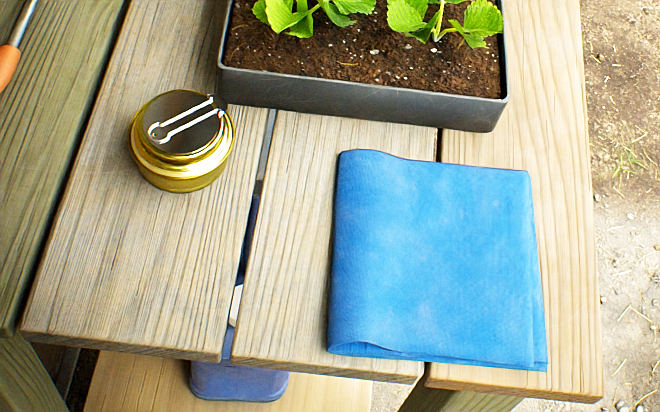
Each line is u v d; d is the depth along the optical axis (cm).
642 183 176.9
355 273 58.6
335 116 68.1
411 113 67.5
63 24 67.4
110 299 56.0
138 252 58.2
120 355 113.7
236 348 56.0
